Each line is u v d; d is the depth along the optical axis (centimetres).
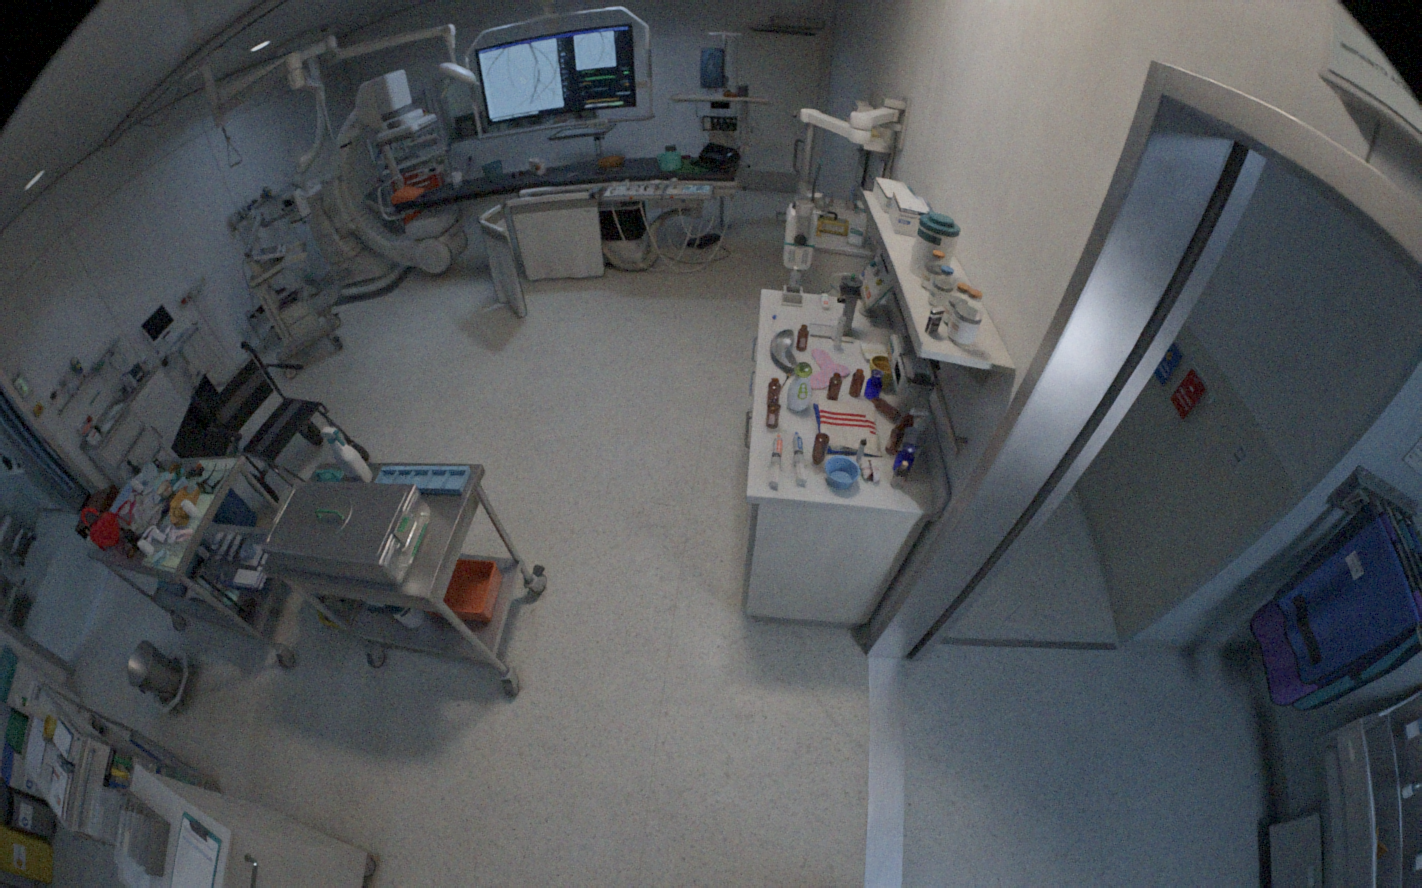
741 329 337.3
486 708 200.9
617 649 216.9
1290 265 88.1
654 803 183.8
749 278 378.6
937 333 102.0
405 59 325.5
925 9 109.6
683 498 258.7
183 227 220.6
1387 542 70.7
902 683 209.4
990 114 88.8
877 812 181.2
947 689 207.6
